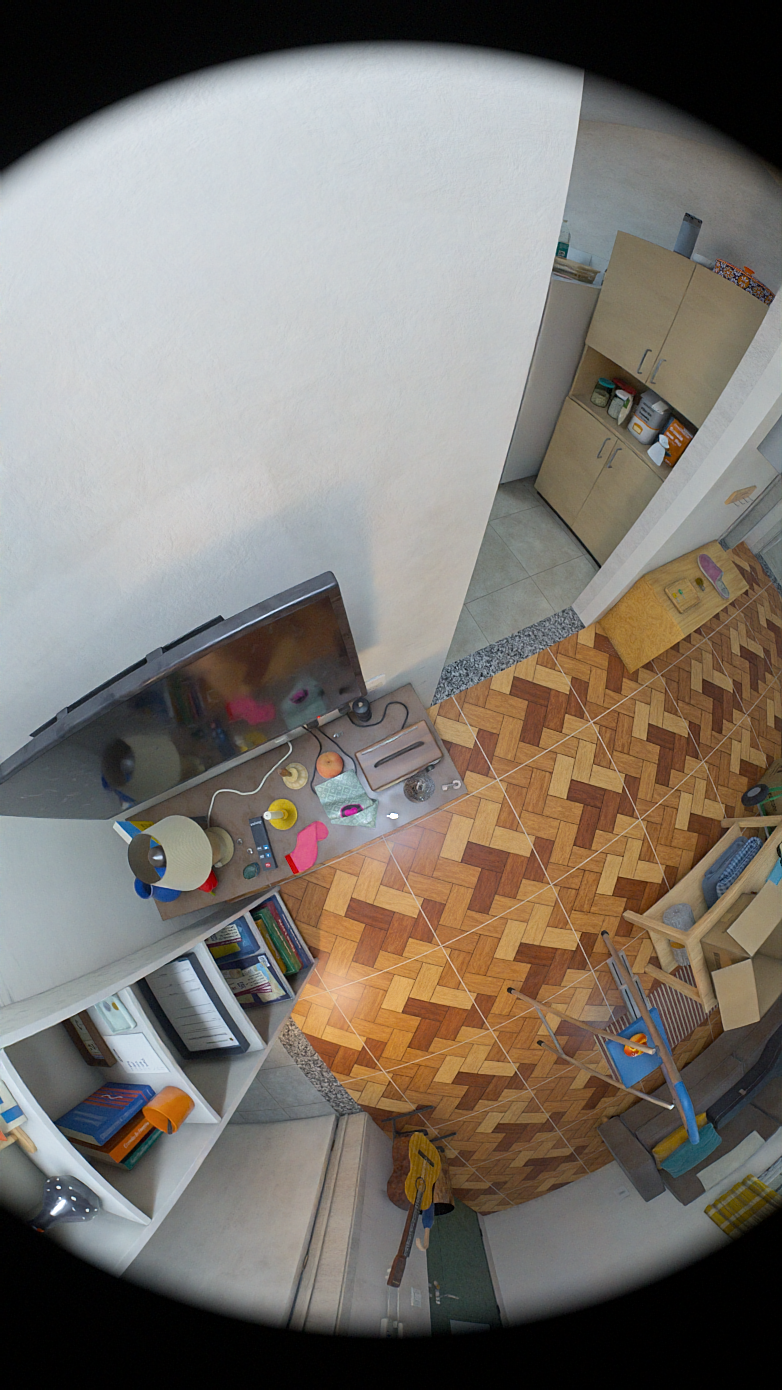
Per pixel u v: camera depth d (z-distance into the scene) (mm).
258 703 556
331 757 1071
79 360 121
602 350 1032
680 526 1032
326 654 519
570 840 1553
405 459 377
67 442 169
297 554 447
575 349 1225
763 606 1943
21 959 392
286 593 379
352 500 404
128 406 179
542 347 1192
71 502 215
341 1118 1063
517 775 1655
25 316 63
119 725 394
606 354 1031
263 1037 750
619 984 1126
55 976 454
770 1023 735
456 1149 964
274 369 216
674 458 1183
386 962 1406
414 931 1452
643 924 1233
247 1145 811
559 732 1709
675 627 1351
